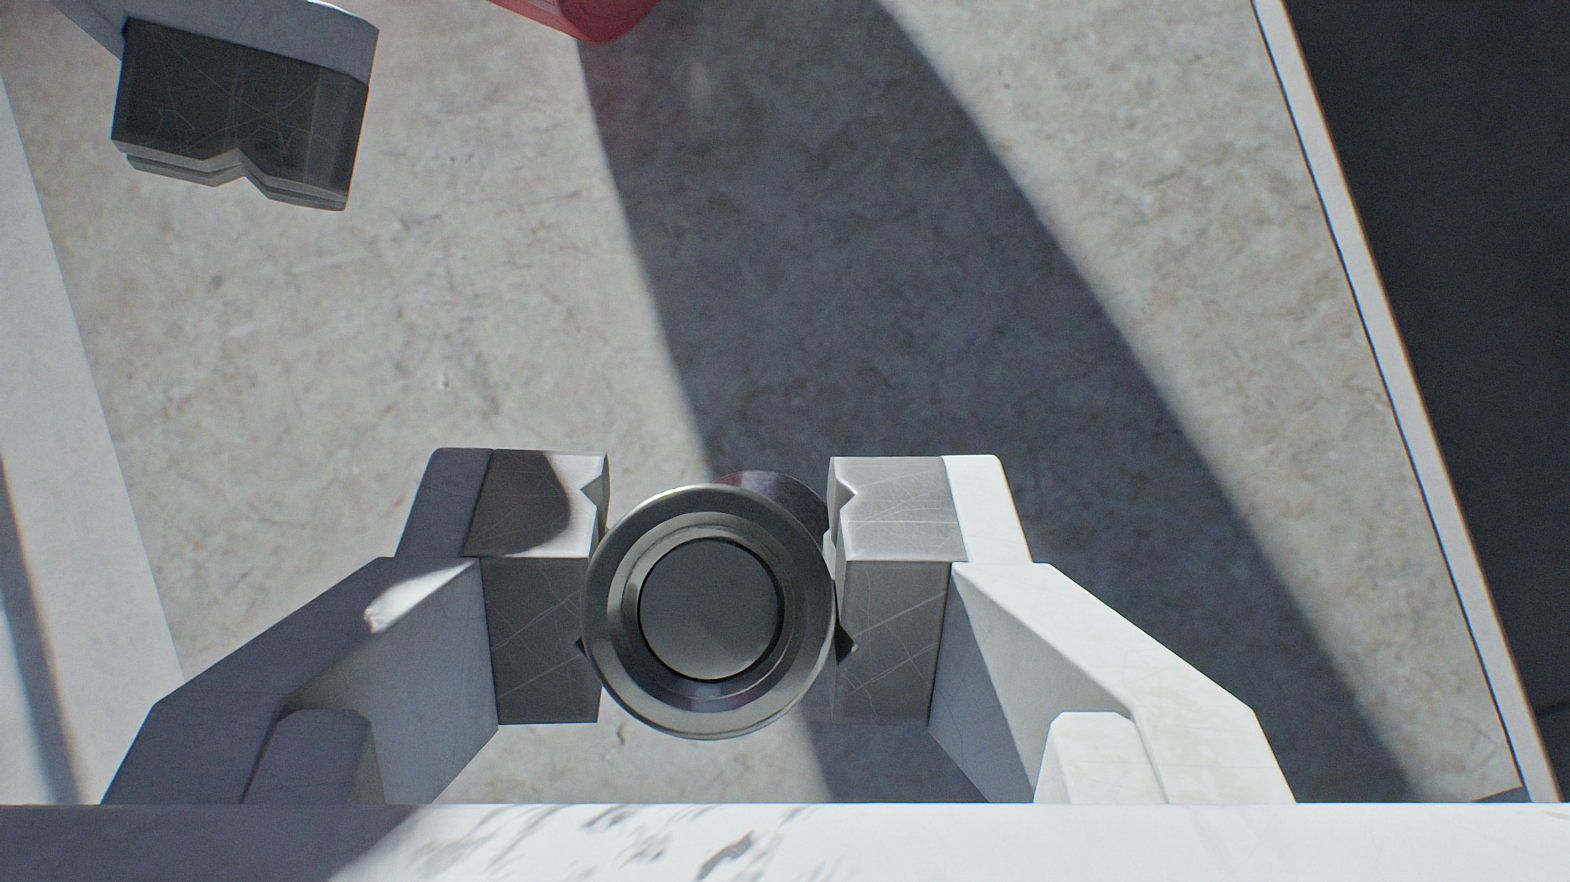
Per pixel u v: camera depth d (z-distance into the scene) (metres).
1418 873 0.063
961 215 0.323
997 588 0.094
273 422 0.331
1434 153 1.042
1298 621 0.315
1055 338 0.320
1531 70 1.039
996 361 0.321
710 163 0.327
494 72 0.330
